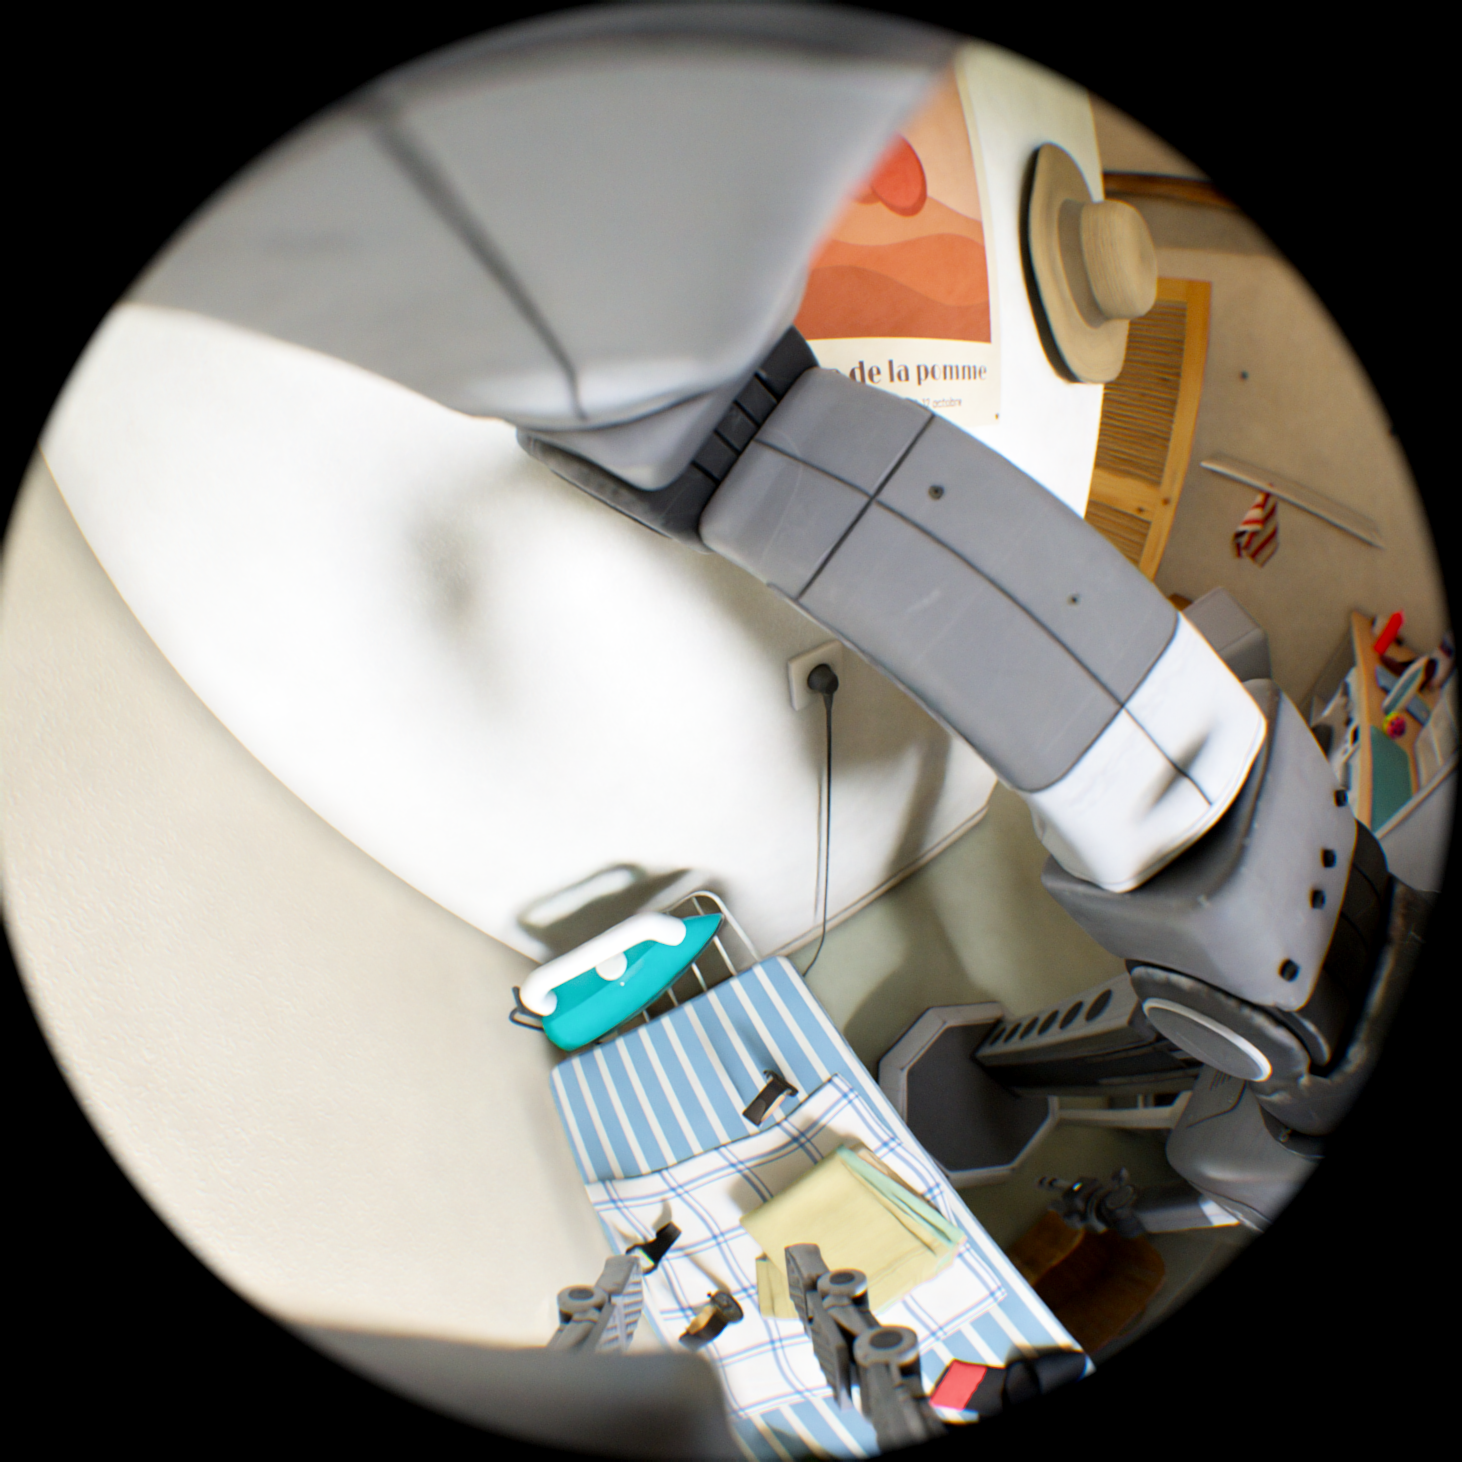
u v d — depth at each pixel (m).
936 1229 0.212
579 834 0.528
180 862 0.151
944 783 1.022
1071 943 1.018
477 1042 0.391
